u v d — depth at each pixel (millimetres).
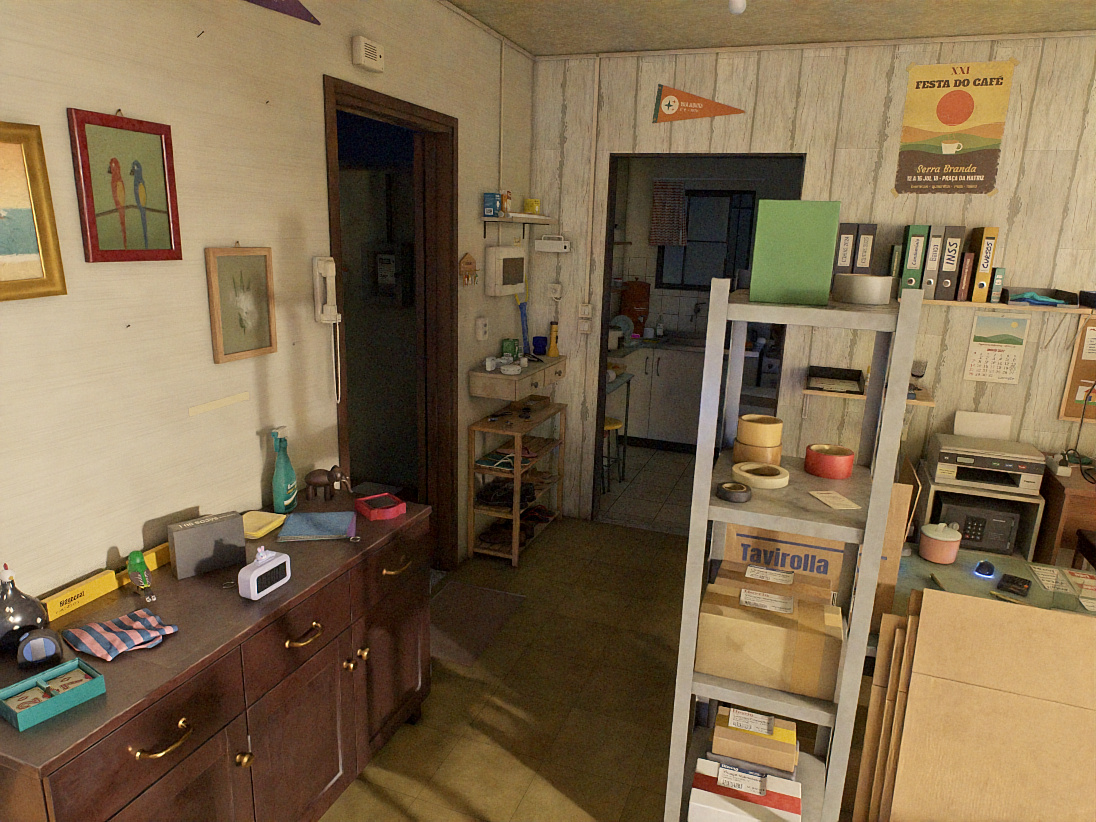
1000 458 3175
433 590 3467
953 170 3340
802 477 1469
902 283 3258
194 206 1929
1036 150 3217
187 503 2026
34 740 1254
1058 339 3349
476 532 3911
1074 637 1495
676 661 2962
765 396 4892
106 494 1784
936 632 1581
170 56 1807
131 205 1744
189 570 1840
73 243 1631
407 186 4304
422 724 2531
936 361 3544
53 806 1228
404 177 4297
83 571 1751
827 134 3484
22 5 1473
